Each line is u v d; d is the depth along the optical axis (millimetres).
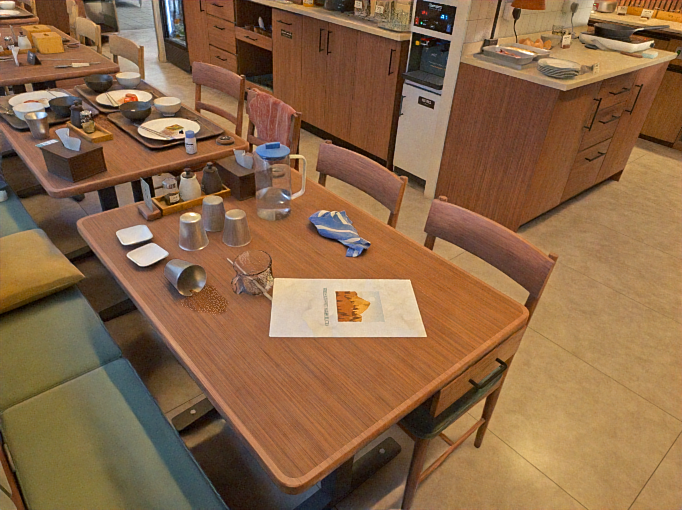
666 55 2961
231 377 927
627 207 3221
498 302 1159
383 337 1039
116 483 1039
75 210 2788
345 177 1730
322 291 1152
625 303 2378
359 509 1475
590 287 2469
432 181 3073
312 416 866
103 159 1577
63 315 1440
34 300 1450
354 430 847
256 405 878
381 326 1065
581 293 2424
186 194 1428
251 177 1470
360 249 1278
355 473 1518
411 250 1320
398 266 1256
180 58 5184
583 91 2465
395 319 1087
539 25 2989
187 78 5037
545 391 1895
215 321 1050
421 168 3183
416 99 3025
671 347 2141
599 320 2262
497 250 1342
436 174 3030
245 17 4217
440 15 2702
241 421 849
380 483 1547
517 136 2536
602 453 1683
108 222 1347
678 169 3805
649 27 3019
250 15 4239
